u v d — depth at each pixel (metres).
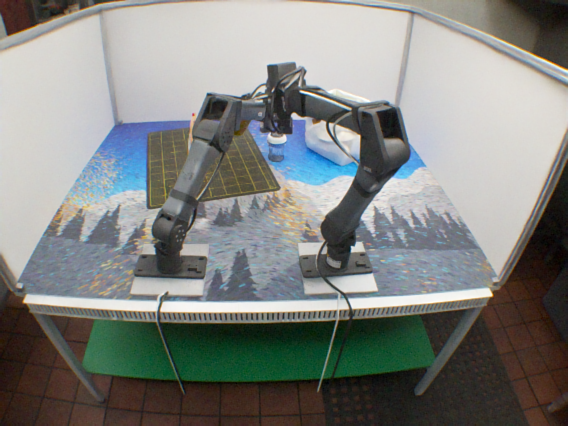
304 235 1.069
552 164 0.689
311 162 1.405
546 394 1.311
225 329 1.382
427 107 1.384
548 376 1.383
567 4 1.720
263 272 0.948
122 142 1.509
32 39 0.867
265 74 1.580
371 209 1.180
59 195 1.133
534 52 2.101
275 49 1.510
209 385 1.415
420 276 0.949
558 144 0.683
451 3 1.927
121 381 1.386
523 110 0.802
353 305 0.874
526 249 2.128
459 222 1.142
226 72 1.562
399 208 1.191
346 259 0.914
